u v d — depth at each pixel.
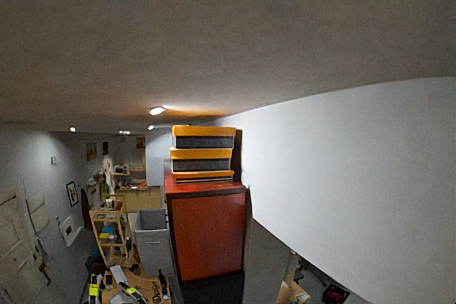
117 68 0.234
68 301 0.890
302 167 0.465
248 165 0.781
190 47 0.198
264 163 0.657
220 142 0.804
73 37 0.111
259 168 0.692
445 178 0.100
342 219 0.322
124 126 1.778
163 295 1.179
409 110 0.174
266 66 0.260
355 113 0.297
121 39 0.151
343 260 0.292
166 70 0.275
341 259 0.299
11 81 0.108
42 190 1.242
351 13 0.092
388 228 0.204
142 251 1.395
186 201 0.675
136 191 5.007
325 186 0.382
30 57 0.094
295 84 0.342
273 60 0.234
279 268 0.862
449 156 0.094
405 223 0.169
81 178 2.542
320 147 0.401
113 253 1.584
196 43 0.188
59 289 0.861
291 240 0.488
